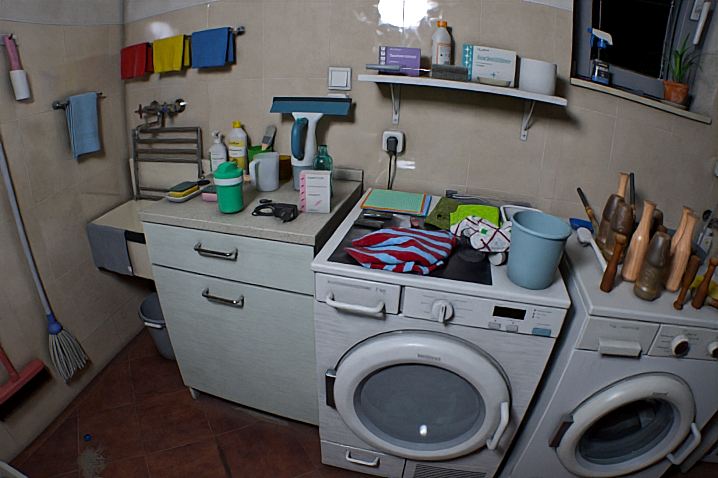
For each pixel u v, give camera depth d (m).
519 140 1.239
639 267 0.828
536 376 0.908
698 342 0.716
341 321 0.974
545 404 0.937
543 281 0.818
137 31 1.365
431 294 0.870
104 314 1.618
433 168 1.359
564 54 1.066
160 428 1.360
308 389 1.274
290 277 1.086
